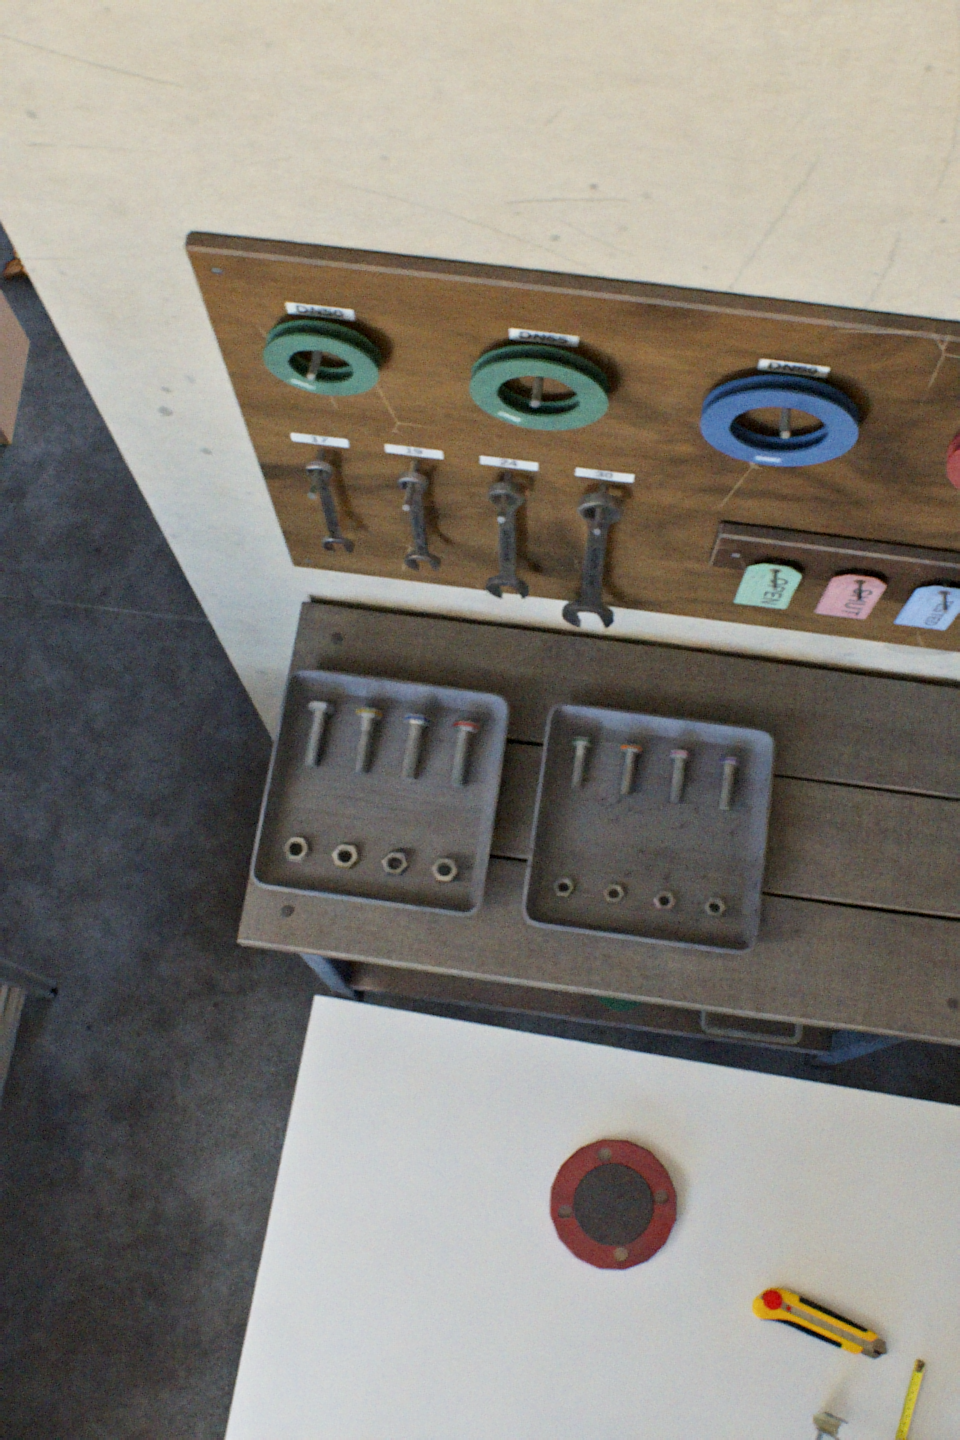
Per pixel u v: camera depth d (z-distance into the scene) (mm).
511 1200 1988
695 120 1083
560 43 1027
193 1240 2702
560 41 1025
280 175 1215
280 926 1999
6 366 3089
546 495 1674
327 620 2119
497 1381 1925
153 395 1617
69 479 3128
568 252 1262
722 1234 1973
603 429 1509
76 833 2916
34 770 2953
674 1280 1957
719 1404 1914
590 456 1569
